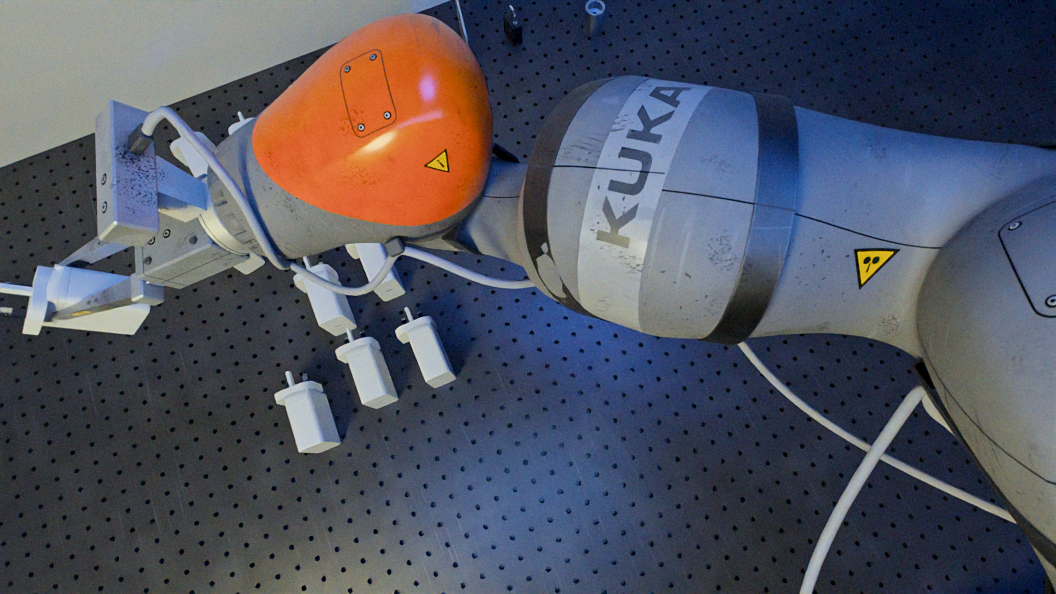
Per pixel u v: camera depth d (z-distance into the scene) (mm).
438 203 367
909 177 262
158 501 710
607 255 268
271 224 377
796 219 247
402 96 321
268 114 365
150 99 851
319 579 682
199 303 783
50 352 767
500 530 693
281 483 714
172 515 705
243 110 869
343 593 677
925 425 718
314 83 344
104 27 726
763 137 250
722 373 741
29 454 730
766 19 897
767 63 874
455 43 340
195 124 863
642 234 255
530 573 679
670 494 701
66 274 461
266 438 730
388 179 342
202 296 786
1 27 676
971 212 252
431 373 682
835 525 311
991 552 675
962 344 212
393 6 883
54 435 736
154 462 724
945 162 264
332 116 333
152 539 698
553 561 682
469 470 714
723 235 244
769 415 725
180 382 752
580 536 689
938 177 262
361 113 326
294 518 702
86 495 714
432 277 787
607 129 265
